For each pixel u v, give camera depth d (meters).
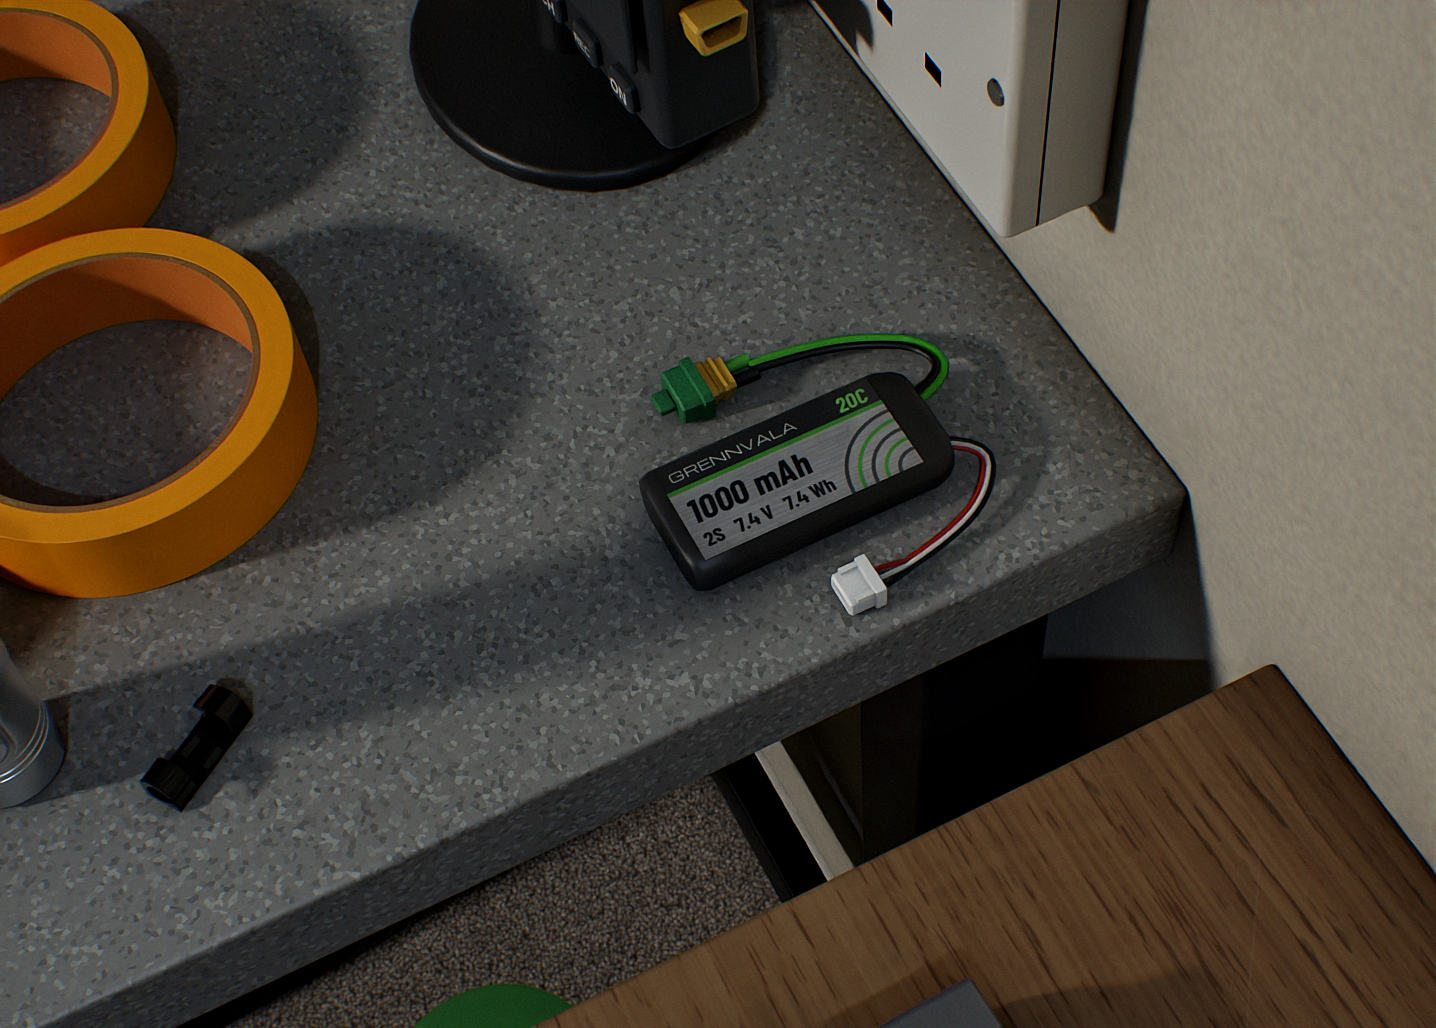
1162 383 0.470
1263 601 0.469
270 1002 1.228
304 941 0.451
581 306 0.524
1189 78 0.399
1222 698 0.472
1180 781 0.461
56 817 0.453
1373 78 0.342
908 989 0.439
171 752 0.460
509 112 0.552
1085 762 0.466
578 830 0.471
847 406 0.485
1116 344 0.484
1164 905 0.445
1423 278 0.353
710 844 1.265
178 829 0.449
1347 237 0.371
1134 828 0.456
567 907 1.249
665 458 0.496
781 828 1.007
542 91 0.553
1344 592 0.430
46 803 0.455
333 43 0.583
